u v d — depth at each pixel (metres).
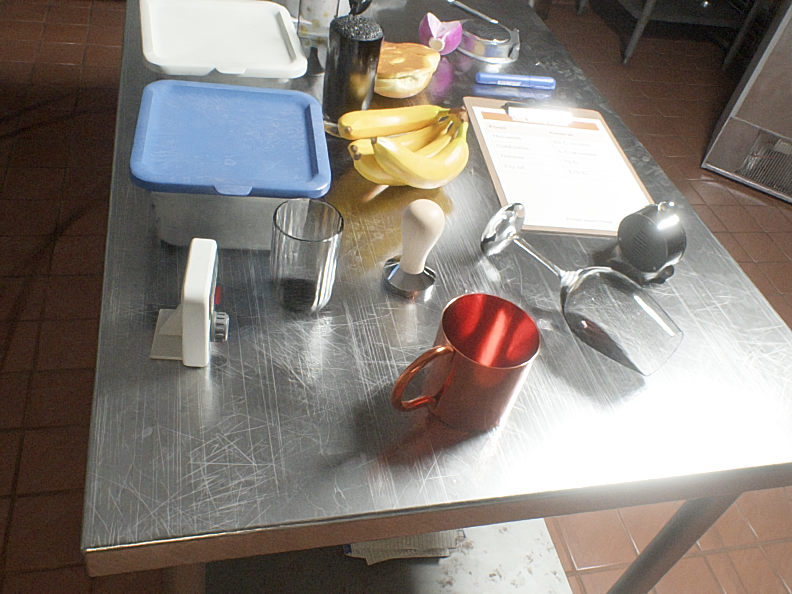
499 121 1.069
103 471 0.559
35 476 1.490
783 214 2.835
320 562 1.207
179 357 0.647
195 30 0.904
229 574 1.165
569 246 0.884
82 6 2.993
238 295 0.721
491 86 1.157
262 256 0.768
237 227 0.795
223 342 0.674
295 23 1.161
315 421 0.629
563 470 0.641
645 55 3.745
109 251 0.731
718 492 0.699
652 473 0.657
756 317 0.852
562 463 0.646
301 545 0.580
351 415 0.641
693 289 0.868
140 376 0.629
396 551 1.218
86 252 1.978
